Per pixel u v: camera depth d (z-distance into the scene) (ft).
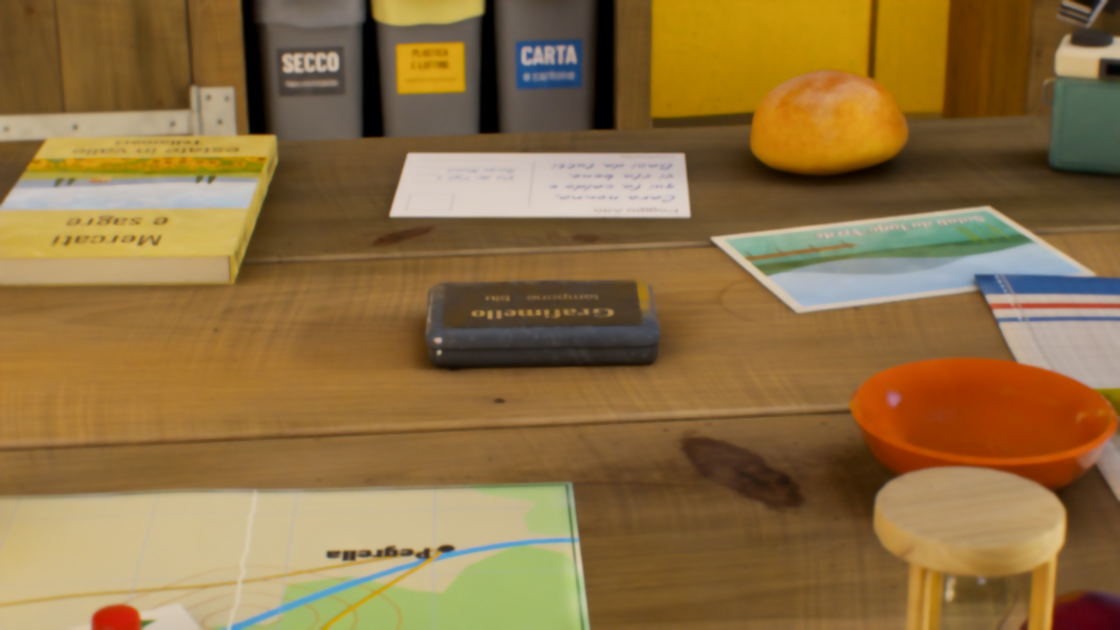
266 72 9.844
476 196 3.758
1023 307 3.254
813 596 2.457
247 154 3.844
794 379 3.026
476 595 2.462
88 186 3.684
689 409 2.936
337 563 2.535
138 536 2.594
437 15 9.783
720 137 4.082
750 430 2.871
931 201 3.731
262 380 3.034
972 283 3.355
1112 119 3.806
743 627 2.394
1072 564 2.523
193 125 9.599
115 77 9.530
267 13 9.719
